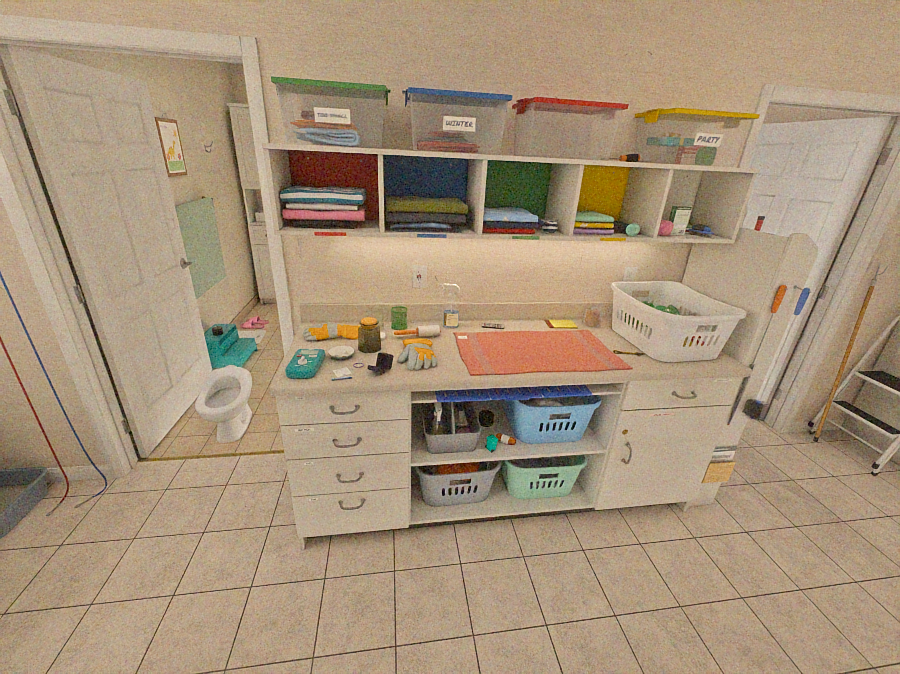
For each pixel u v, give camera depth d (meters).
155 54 1.529
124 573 1.716
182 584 1.686
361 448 1.643
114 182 2.086
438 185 1.824
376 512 1.801
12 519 1.875
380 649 1.501
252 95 1.579
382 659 1.471
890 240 2.331
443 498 1.941
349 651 1.490
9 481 2.054
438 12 1.568
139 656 1.444
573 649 1.531
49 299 1.773
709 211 1.947
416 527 1.991
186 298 2.764
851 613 1.707
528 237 1.674
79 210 1.850
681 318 1.649
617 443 1.849
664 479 2.000
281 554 1.830
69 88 1.797
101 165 1.986
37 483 2.002
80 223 1.855
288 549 1.854
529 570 1.816
